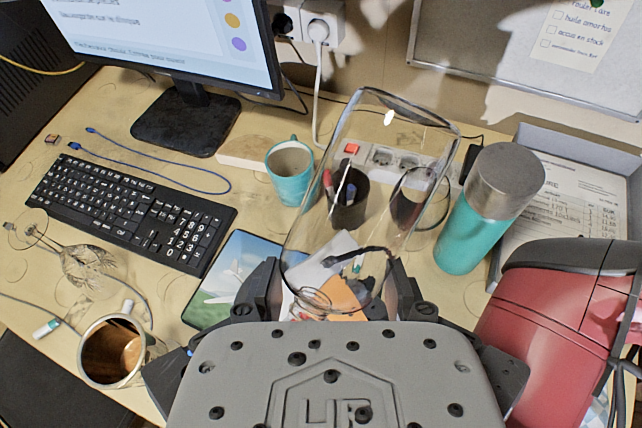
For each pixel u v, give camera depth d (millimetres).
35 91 737
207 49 551
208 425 92
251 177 675
